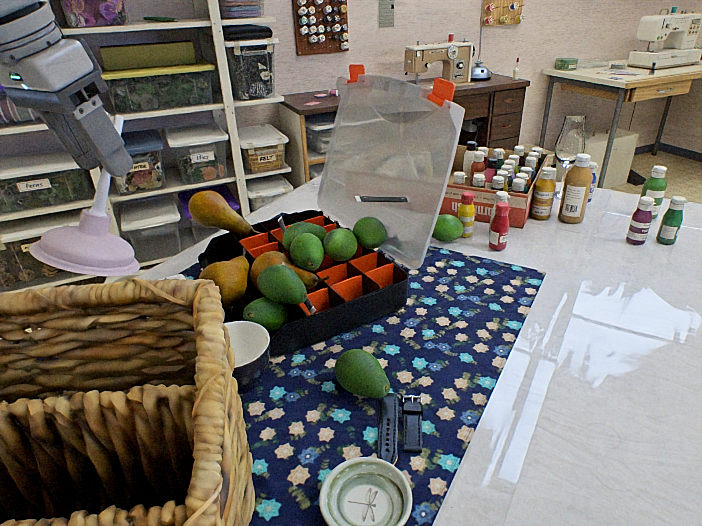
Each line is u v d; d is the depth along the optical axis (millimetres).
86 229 541
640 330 756
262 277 724
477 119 2675
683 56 2909
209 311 407
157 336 454
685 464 546
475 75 2604
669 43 3010
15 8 399
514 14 2797
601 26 3117
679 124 3702
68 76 430
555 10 2920
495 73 2942
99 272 525
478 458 562
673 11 2913
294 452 576
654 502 508
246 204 2291
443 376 679
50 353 440
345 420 616
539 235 1050
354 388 625
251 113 2445
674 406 621
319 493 528
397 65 2656
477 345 735
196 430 366
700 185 3217
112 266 539
